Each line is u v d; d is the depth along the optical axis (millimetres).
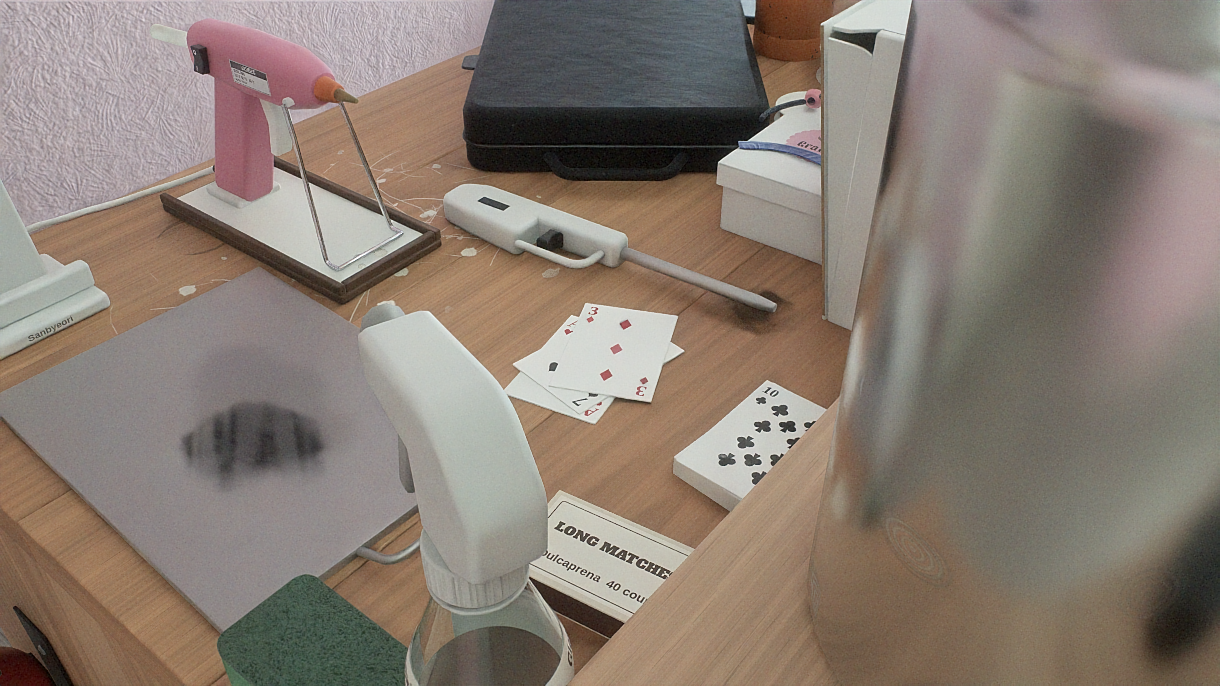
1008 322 173
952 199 175
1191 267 150
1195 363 158
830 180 614
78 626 577
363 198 768
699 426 585
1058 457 179
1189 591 187
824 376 621
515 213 736
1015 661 211
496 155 819
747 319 668
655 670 271
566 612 476
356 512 525
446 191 807
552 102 810
